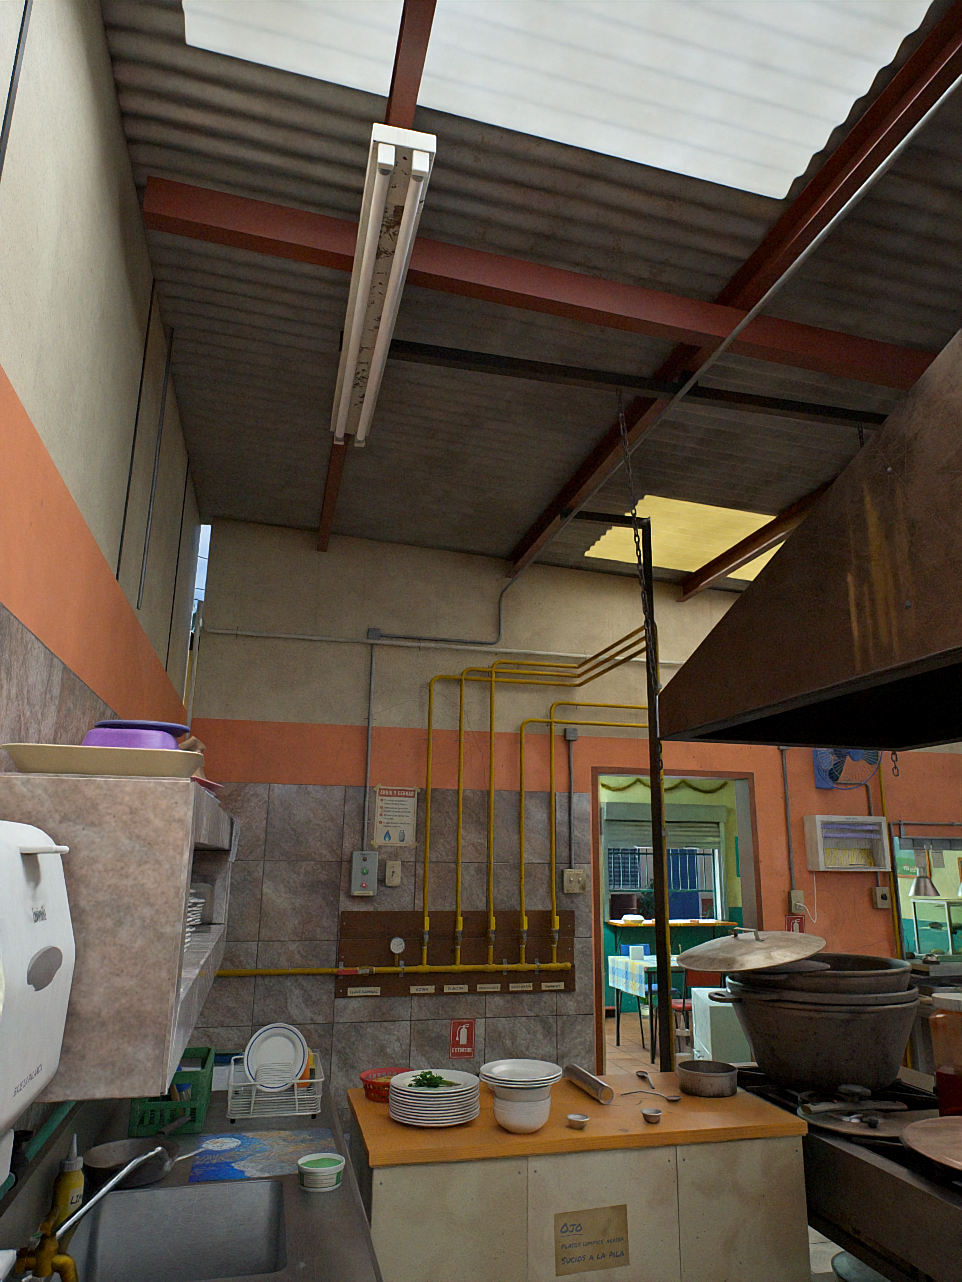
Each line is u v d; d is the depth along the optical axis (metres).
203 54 1.849
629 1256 2.222
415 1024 4.006
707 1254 2.271
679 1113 2.476
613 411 3.162
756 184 2.090
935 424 1.420
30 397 1.466
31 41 1.341
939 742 2.342
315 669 4.282
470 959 4.125
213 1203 1.896
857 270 2.374
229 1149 2.128
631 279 2.463
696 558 4.535
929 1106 2.935
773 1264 2.306
